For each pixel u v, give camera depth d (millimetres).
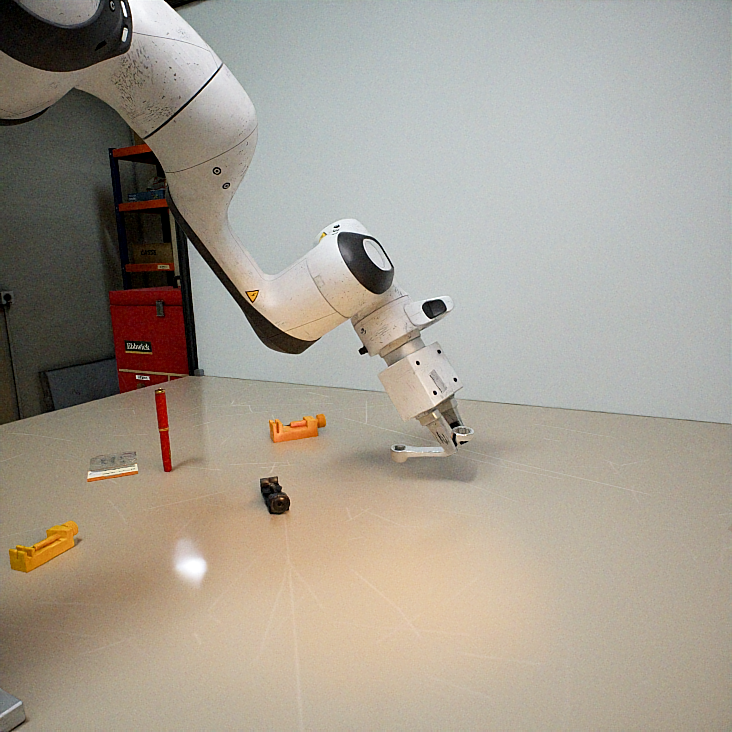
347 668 449
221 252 656
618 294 1060
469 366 1225
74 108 3649
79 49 427
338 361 1386
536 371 1157
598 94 1020
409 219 1235
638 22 973
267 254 1436
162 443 873
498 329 1181
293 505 747
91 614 531
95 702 424
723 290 979
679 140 973
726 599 516
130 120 552
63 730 400
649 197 1009
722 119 939
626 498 729
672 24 950
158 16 513
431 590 548
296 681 437
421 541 641
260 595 550
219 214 625
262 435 1047
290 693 425
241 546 646
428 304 774
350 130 1267
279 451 957
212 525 699
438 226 1206
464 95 1134
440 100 1159
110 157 3580
